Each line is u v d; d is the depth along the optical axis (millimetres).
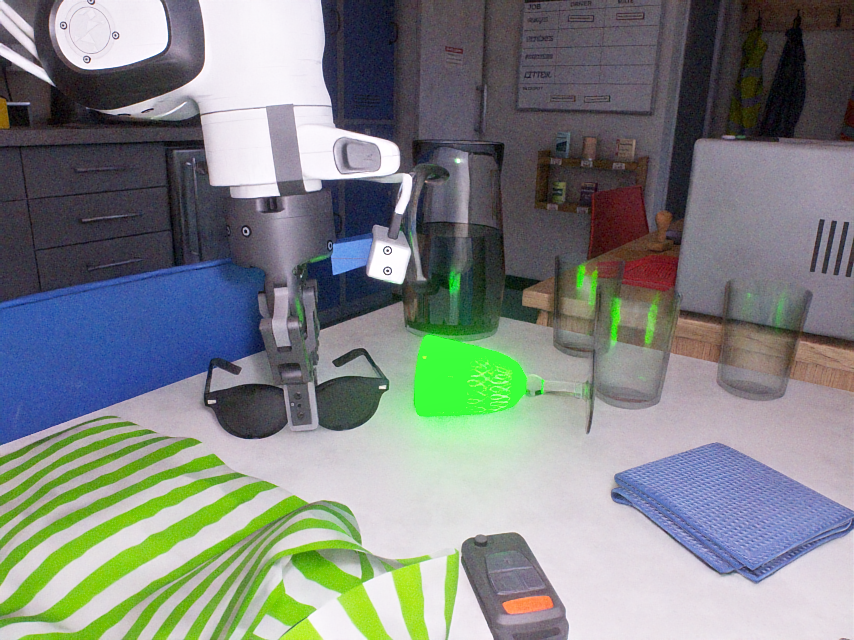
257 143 404
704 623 320
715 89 3913
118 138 1907
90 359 645
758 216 750
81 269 1931
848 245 705
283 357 432
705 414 552
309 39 409
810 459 481
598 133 3312
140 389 693
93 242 1946
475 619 321
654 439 507
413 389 589
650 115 3148
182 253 2172
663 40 3034
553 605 312
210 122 412
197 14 384
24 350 585
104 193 1945
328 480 440
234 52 393
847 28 3503
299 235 431
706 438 510
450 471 455
